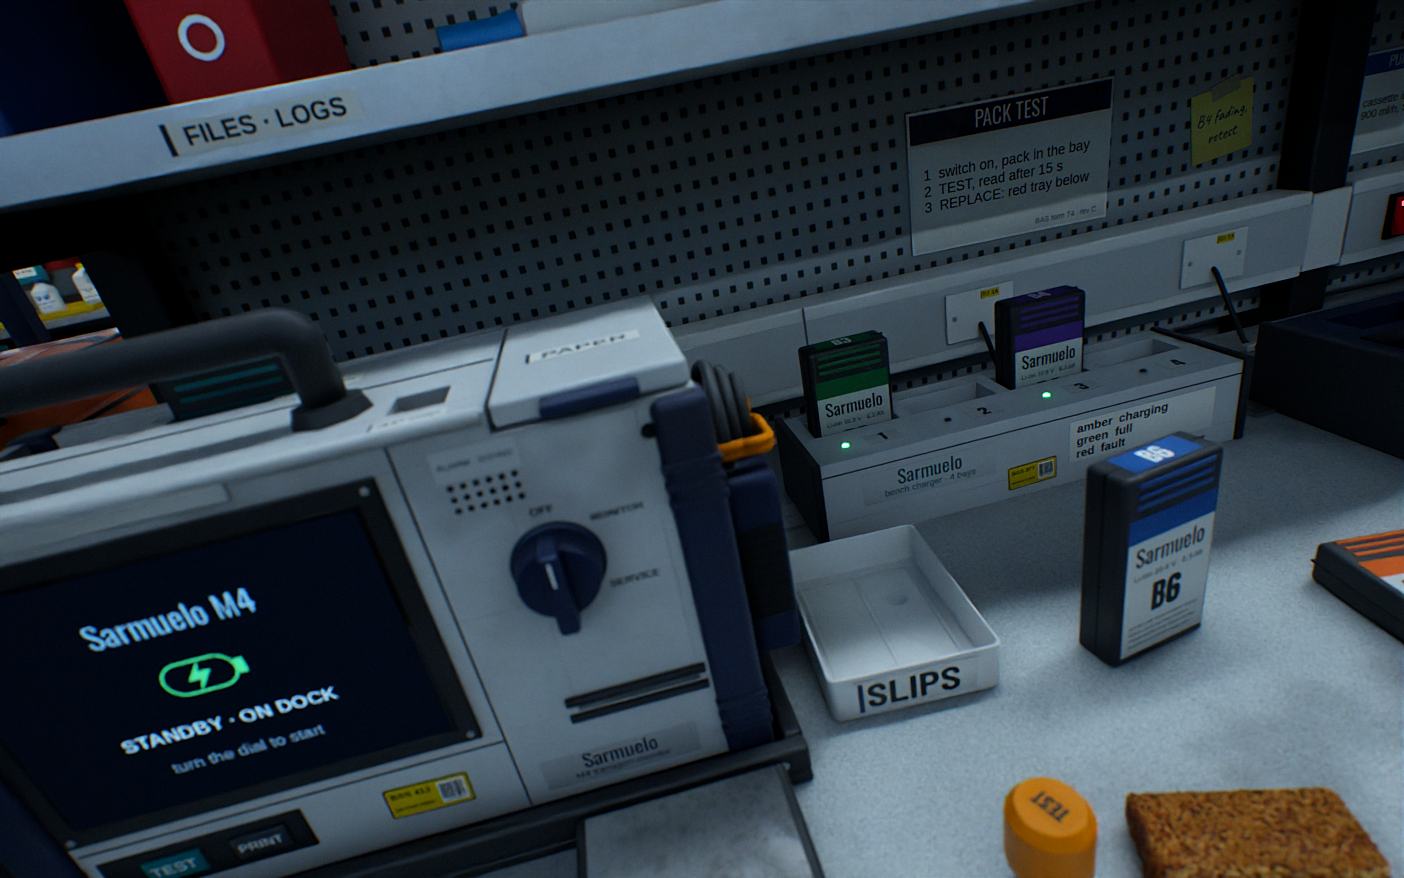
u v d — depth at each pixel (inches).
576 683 15.37
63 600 12.55
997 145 31.16
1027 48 29.90
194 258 27.57
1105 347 28.16
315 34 21.07
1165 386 24.81
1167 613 17.69
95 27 20.70
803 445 25.09
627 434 13.37
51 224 23.09
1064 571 21.48
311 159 26.98
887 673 17.42
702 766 16.19
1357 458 23.83
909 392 27.73
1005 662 18.73
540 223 29.28
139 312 26.52
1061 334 25.85
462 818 16.28
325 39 22.10
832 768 16.81
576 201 29.19
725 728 16.34
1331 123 31.84
